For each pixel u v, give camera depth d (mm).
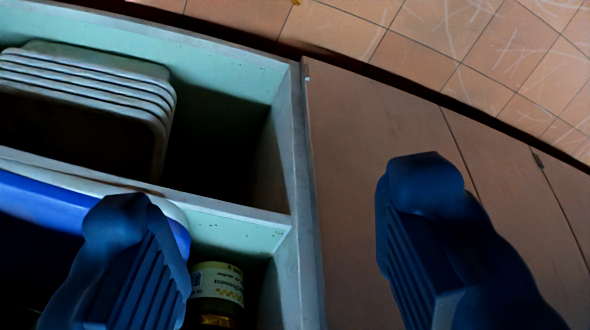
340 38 787
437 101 914
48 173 381
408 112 707
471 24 757
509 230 593
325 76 674
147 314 79
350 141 575
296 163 530
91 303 67
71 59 565
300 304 393
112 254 80
